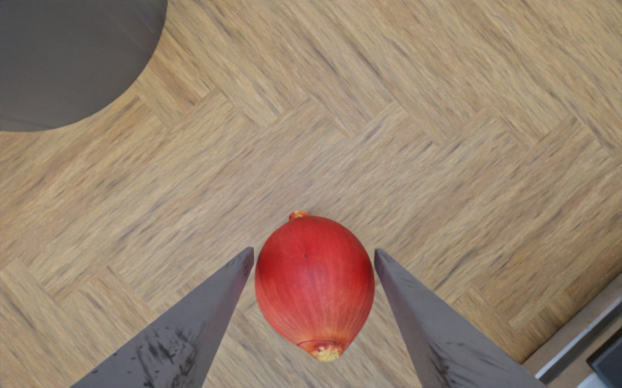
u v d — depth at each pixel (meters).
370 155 0.225
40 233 0.219
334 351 0.148
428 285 0.223
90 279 0.219
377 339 0.222
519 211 0.226
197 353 0.092
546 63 0.228
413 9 0.228
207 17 0.225
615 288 0.218
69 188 0.220
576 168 0.227
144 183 0.221
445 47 0.227
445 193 0.225
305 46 0.226
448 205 0.225
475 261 0.224
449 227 0.224
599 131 0.228
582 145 0.228
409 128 0.226
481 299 0.224
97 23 0.164
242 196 0.222
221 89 0.224
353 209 0.223
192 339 0.092
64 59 0.162
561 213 0.226
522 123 0.227
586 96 0.228
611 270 0.226
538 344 0.224
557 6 0.230
